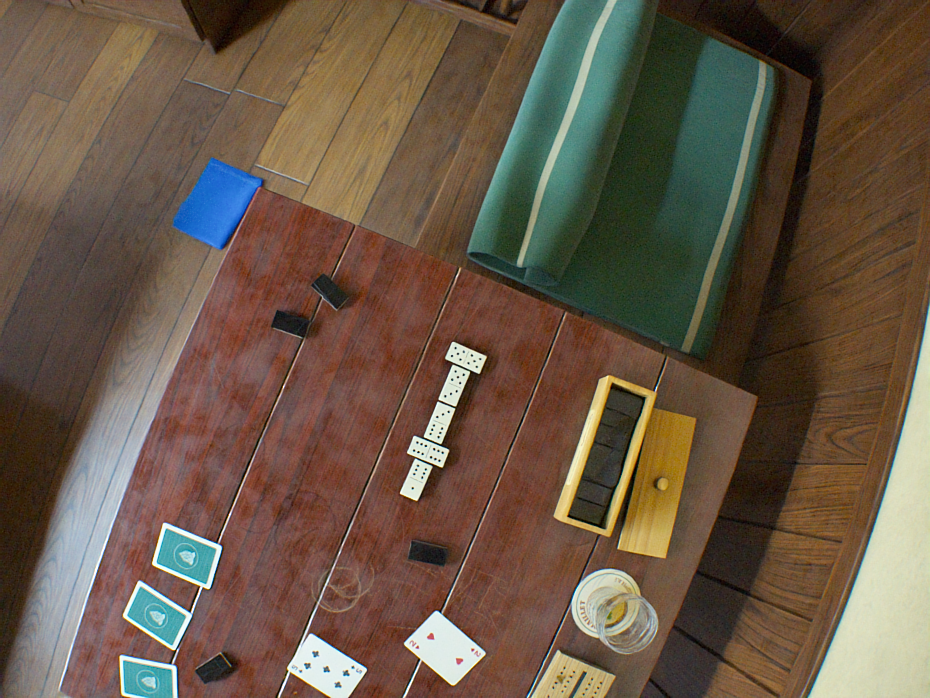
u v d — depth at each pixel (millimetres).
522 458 858
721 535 1058
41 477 1550
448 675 813
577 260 1172
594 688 794
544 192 1134
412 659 817
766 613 811
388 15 1754
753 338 1263
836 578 679
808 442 902
